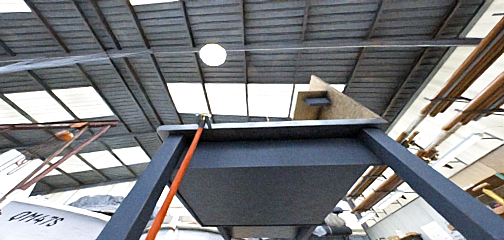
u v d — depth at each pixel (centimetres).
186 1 386.3
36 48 471.7
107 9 427.4
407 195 476.4
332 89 79.8
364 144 51.7
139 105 641.0
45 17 430.7
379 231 559.2
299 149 51.1
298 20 372.3
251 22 391.1
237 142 55.8
